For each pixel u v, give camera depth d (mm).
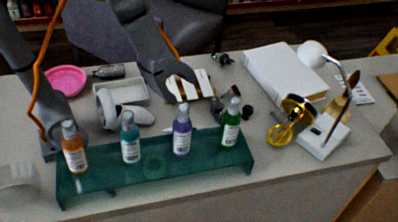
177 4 2119
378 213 1259
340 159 895
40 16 2544
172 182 813
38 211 742
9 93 964
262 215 995
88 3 1760
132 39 706
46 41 624
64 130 646
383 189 1090
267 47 1125
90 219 761
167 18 1981
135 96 987
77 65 2236
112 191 781
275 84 1008
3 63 2356
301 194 956
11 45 605
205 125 938
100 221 780
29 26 2586
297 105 884
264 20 2951
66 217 738
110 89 998
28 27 2590
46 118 746
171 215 848
